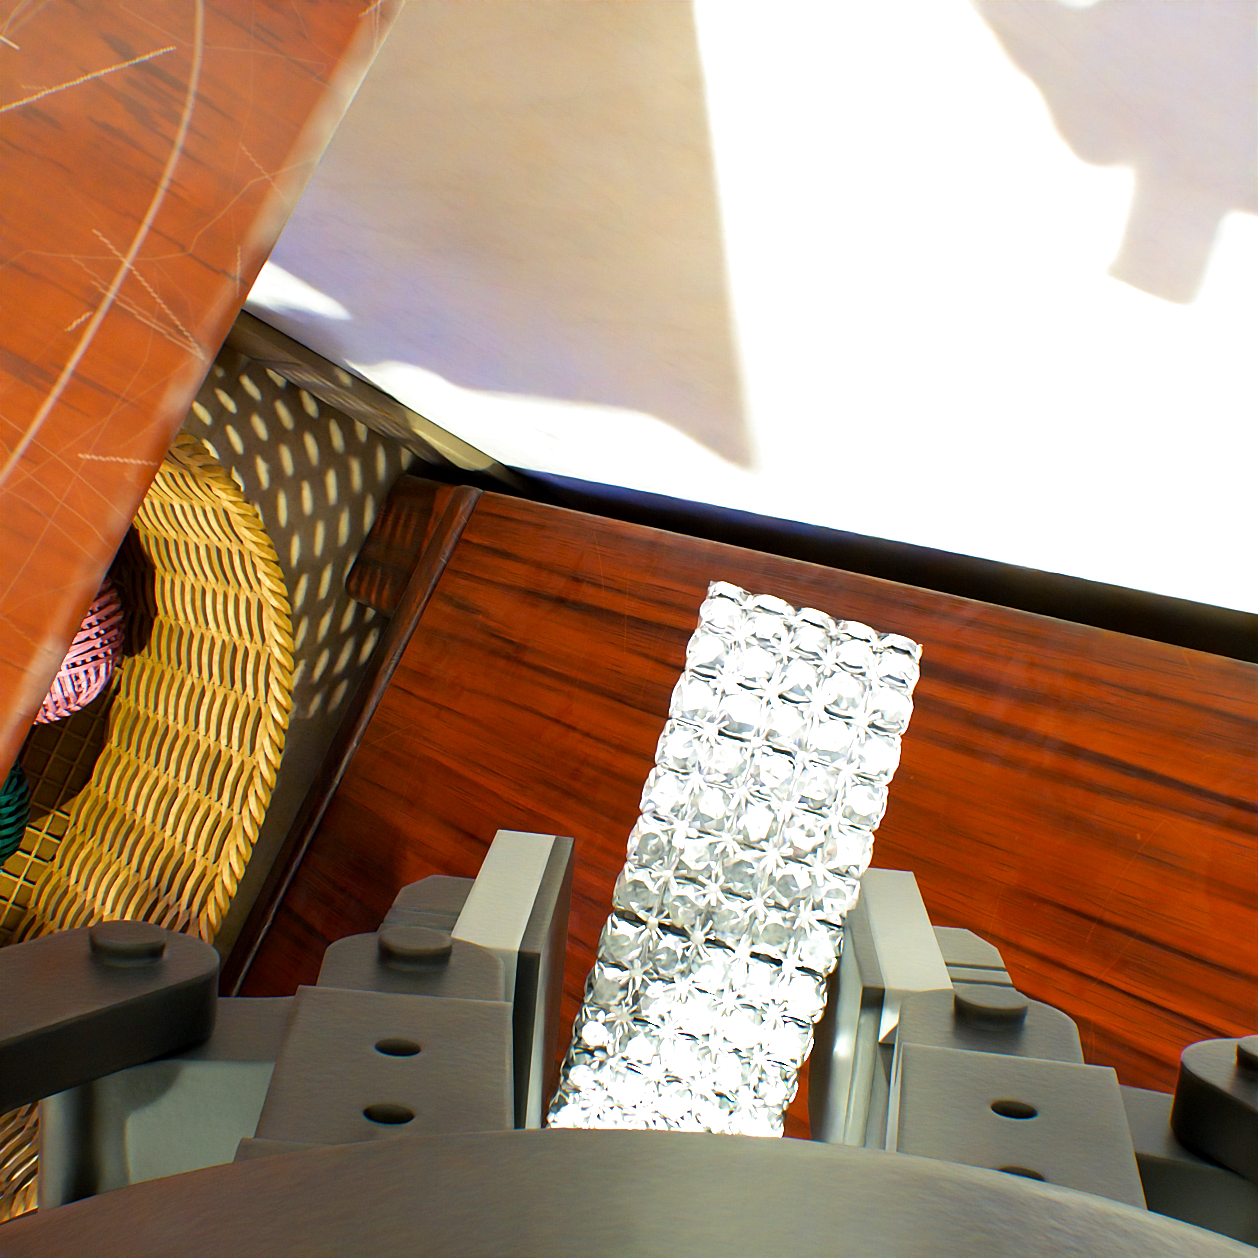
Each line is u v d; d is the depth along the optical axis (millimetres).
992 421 550
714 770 161
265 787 871
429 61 477
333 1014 107
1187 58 306
